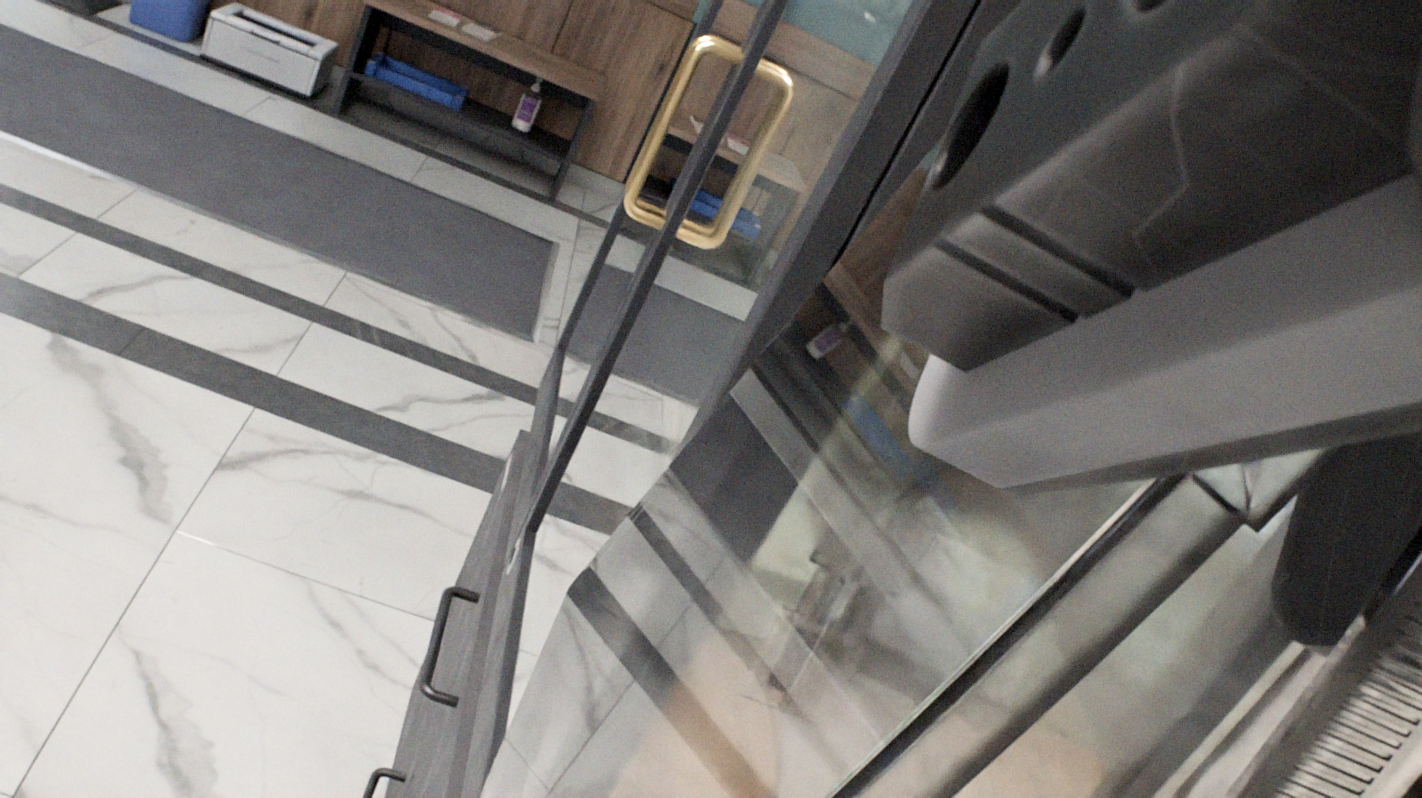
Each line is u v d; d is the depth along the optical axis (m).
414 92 3.780
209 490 1.871
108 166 2.673
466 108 3.903
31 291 2.093
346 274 2.780
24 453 1.721
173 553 1.706
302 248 2.778
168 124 3.050
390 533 2.009
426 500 2.144
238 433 2.042
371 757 1.562
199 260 2.502
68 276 2.198
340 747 1.551
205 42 3.598
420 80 3.907
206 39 3.593
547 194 4.020
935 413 0.056
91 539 1.643
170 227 2.567
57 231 2.319
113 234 2.419
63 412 1.850
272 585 1.756
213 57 3.627
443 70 4.005
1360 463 0.061
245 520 1.852
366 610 1.812
